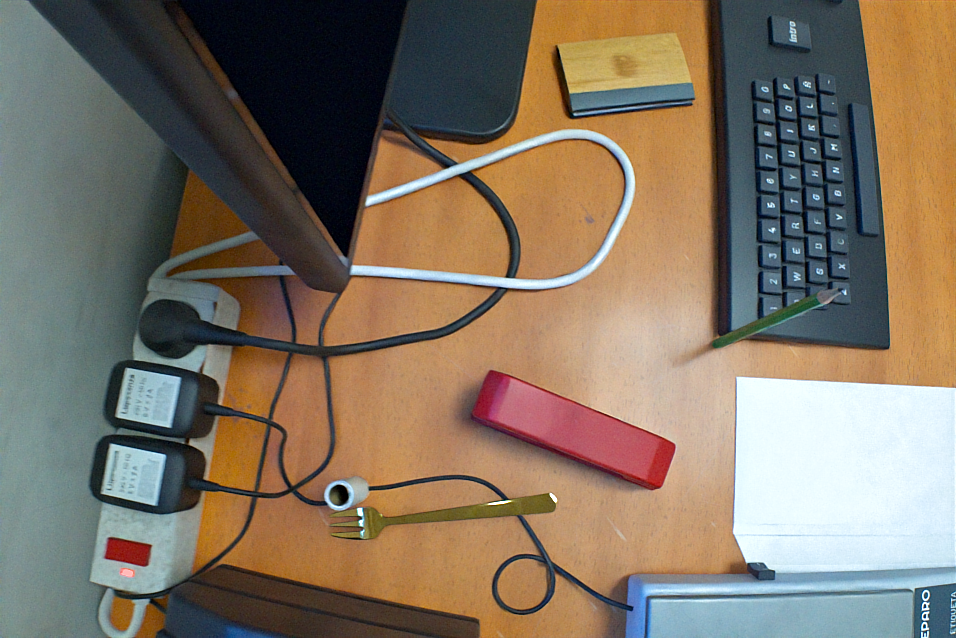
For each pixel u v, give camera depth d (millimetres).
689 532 437
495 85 482
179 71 143
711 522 438
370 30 298
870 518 432
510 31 491
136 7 120
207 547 433
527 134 490
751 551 433
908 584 387
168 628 330
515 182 482
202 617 320
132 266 484
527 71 500
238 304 460
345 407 452
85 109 395
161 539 394
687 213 479
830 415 445
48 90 356
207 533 435
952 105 500
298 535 436
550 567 425
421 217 477
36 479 386
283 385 452
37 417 384
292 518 438
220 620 315
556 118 492
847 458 439
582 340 461
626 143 489
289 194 234
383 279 469
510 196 480
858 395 449
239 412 390
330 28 240
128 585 388
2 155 326
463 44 489
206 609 323
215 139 173
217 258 471
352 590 429
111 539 386
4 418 352
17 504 368
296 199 243
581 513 439
